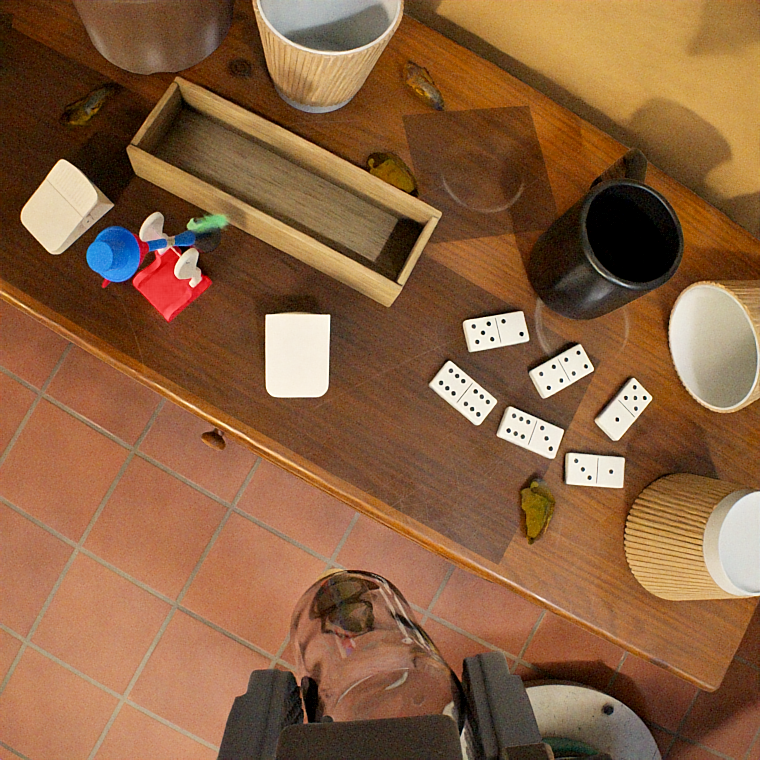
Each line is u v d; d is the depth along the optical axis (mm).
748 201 638
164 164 516
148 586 1286
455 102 607
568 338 594
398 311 574
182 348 545
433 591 1365
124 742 1238
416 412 566
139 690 1257
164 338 544
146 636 1273
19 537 1260
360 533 1359
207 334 549
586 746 1289
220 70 579
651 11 501
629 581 574
